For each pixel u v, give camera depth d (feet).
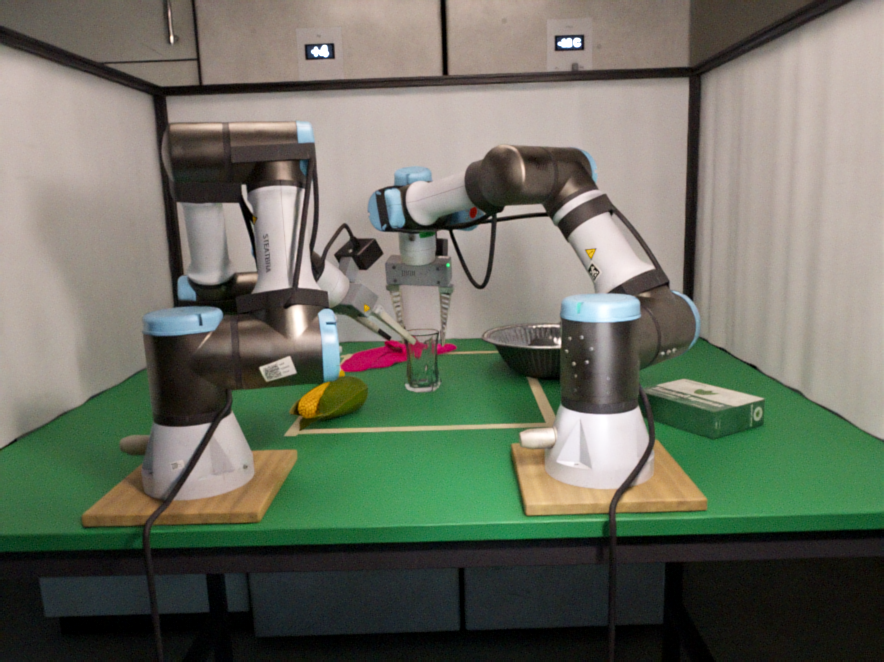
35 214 3.851
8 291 3.605
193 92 5.393
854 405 3.409
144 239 5.189
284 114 5.500
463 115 5.481
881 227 3.140
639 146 5.525
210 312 2.701
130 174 4.990
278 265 2.796
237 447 2.798
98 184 4.540
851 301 3.420
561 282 5.732
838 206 3.510
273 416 3.862
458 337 5.823
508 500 2.697
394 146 5.542
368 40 5.731
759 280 4.490
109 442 3.522
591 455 2.651
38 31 5.832
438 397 4.121
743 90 4.599
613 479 2.641
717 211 5.103
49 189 3.972
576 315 2.631
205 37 5.722
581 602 6.702
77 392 4.188
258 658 6.677
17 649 6.927
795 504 2.576
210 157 2.770
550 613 6.723
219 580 6.083
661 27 5.718
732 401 3.396
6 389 3.570
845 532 2.547
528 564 2.584
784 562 8.058
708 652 5.399
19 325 3.678
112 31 5.834
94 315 4.445
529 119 5.488
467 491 2.792
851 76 3.360
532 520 2.524
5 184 3.587
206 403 2.703
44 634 7.161
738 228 4.751
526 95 5.454
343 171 5.579
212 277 3.144
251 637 7.006
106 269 4.603
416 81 5.375
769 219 4.290
